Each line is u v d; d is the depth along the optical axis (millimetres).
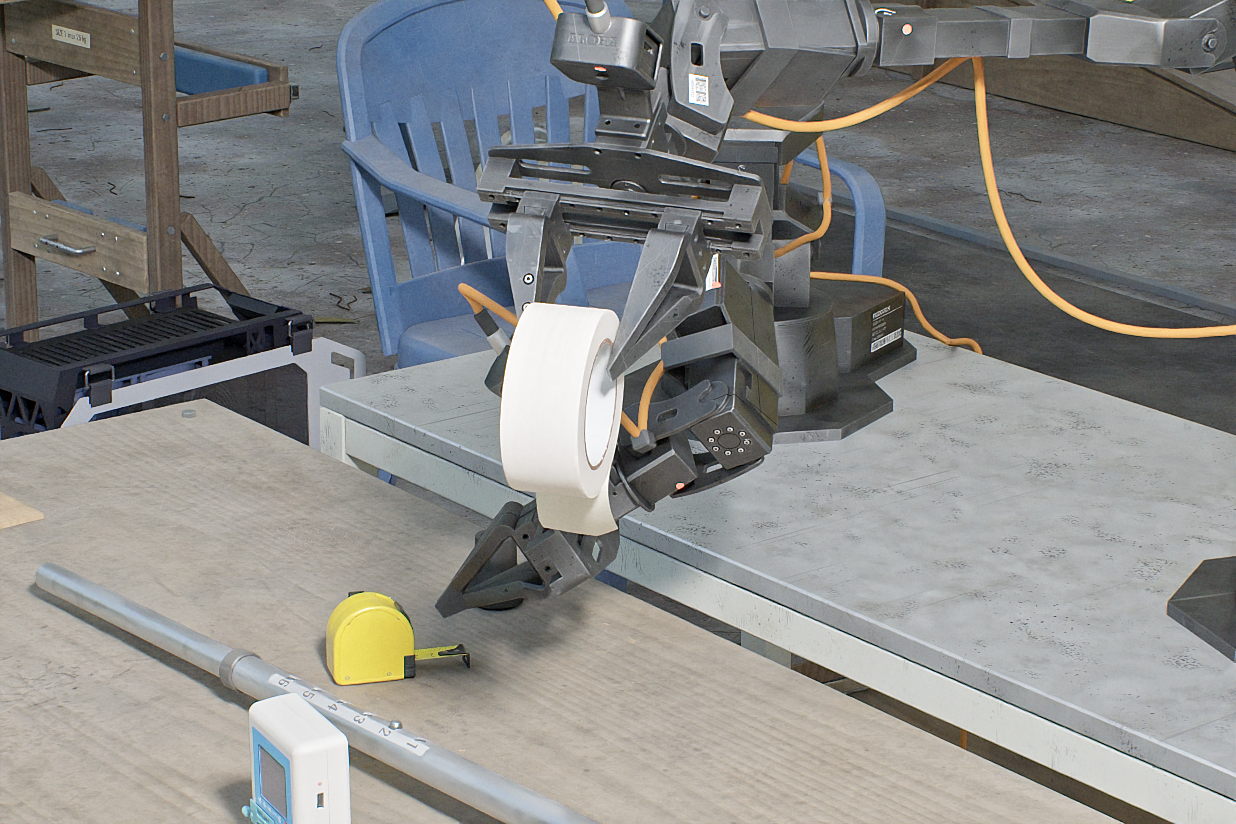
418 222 3985
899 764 1807
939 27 1716
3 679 1918
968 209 6408
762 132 2013
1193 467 2257
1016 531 2125
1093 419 2364
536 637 1990
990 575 2044
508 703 1888
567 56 1548
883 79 7661
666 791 1769
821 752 1822
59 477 2282
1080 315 1866
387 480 3983
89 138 6972
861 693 3512
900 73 7733
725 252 1608
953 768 1802
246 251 6046
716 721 1864
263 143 6938
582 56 1545
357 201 3911
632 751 1821
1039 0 7352
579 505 1610
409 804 1750
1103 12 1745
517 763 1804
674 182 1610
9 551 2133
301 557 2126
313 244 6100
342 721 1777
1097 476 2237
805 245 2338
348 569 2105
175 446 2352
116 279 4706
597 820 1732
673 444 1863
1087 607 1990
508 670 1937
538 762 1806
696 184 1606
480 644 1978
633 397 2378
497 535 1877
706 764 1805
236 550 2138
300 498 2242
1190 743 1787
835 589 2017
